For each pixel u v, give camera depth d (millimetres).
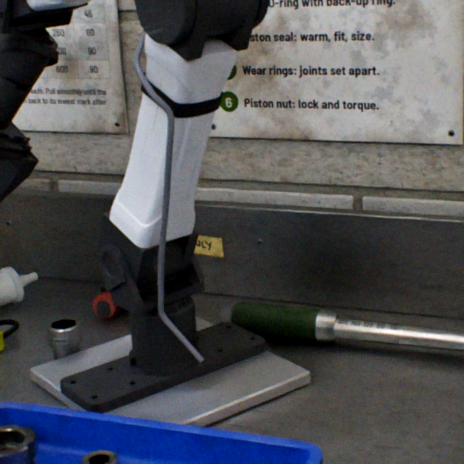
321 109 1121
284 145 1158
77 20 1213
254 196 1192
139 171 895
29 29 1006
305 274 1139
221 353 982
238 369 969
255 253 1157
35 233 1275
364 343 1038
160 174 874
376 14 1067
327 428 877
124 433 839
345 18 1082
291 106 1135
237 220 1154
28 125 1284
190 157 875
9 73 1023
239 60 1144
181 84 820
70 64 1234
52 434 866
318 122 1127
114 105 1226
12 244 1294
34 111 1275
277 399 933
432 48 1054
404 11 1055
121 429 840
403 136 1093
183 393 928
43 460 849
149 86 832
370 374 970
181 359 947
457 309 1079
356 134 1113
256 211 1141
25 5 956
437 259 1072
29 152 1084
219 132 1180
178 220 917
